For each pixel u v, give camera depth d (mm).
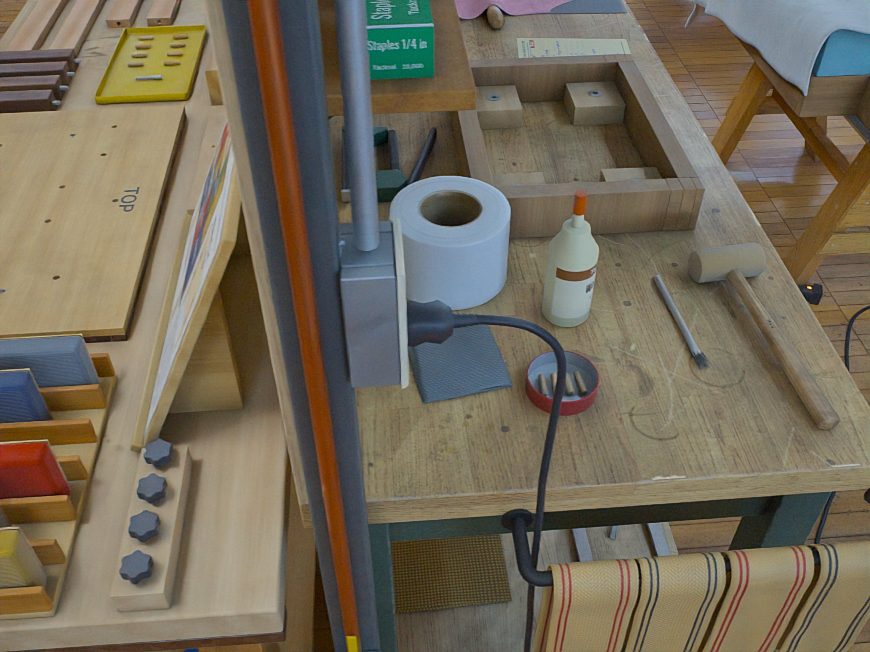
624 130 1431
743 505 1051
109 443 980
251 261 1224
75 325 1091
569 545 1569
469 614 1469
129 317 1119
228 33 478
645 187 1181
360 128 543
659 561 873
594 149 1387
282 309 619
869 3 2074
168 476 909
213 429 995
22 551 784
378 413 973
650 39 3638
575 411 967
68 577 854
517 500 906
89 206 1285
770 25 2204
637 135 1374
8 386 914
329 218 568
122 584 815
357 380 662
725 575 938
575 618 898
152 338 1108
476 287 1082
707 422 961
